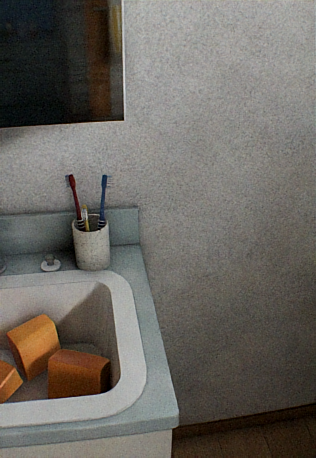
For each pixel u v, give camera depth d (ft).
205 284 3.759
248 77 2.878
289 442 4.871
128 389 2.264
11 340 2.724
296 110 3.060
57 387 2.640
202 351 4.204
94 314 3.060
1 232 3.115
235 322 4.070
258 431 5.000
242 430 5.014
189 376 4.372
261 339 4.263
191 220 3.394
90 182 3.085
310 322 4.264
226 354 4.290
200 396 4.583
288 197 3.437
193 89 2.861
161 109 2.897
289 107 3.039
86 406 2.168
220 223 3.455
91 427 2.096
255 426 5.057
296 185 3.391
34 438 2.075
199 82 2.843
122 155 3.021
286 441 4.883
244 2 2.618
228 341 4.193
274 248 3.683
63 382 2.625
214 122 3.007
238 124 3.044
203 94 2.890
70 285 2.970
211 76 2.835
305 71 2.918
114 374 2.536
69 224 3.177
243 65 2.830
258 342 4.279
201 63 2.779
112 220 3.221
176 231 3.424
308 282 3.965
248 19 2.677
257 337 4.237
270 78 2.906
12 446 2.090
